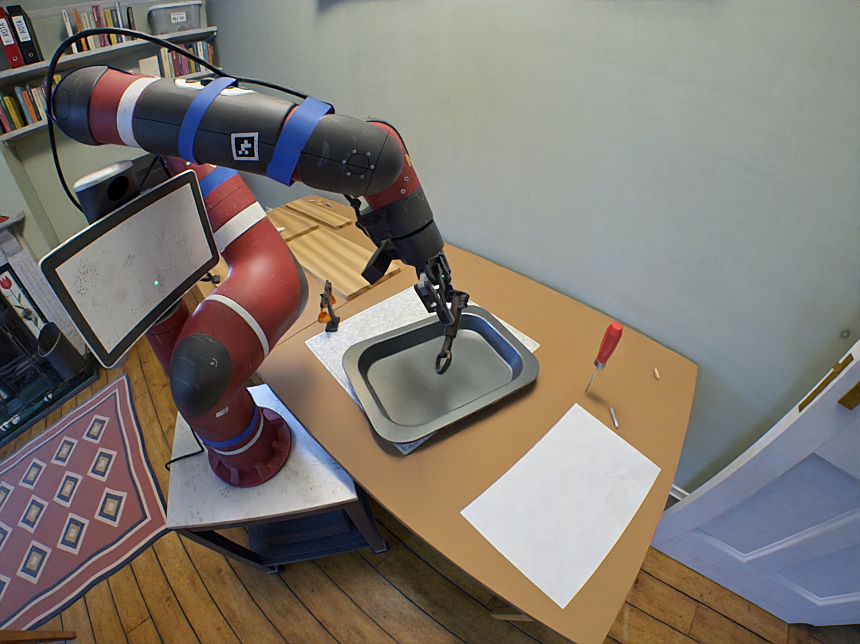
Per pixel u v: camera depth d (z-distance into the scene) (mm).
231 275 470
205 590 799
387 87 984
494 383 686
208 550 924
